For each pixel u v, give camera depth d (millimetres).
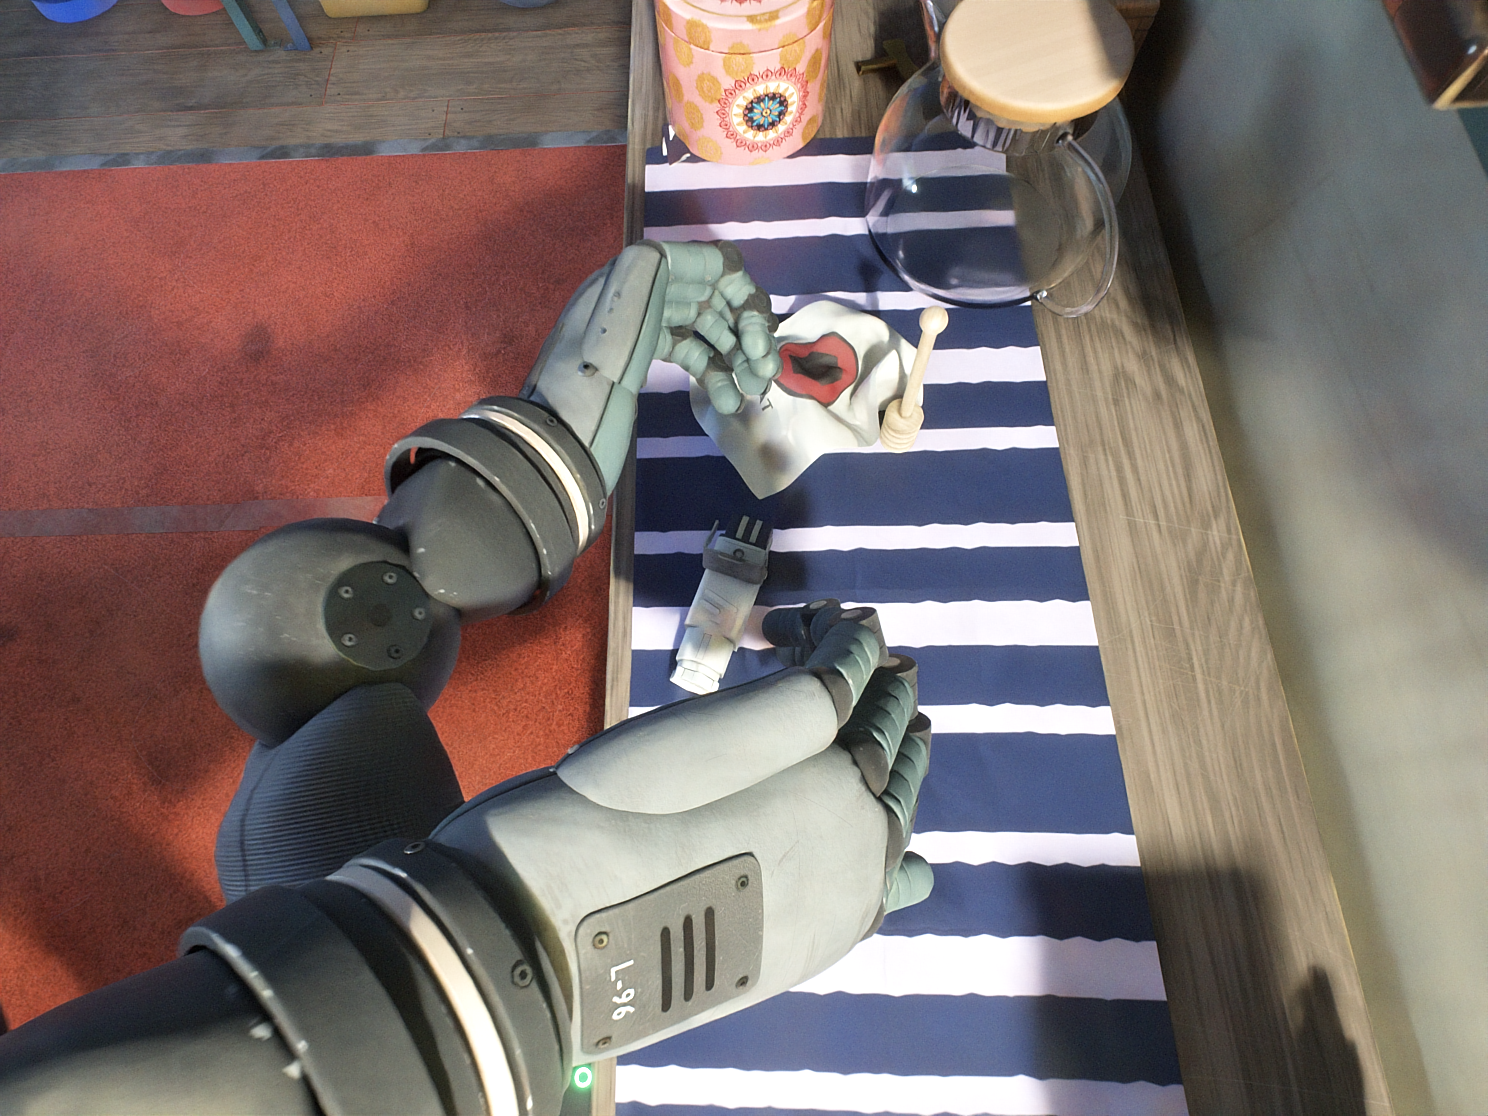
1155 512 436
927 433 458
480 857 145
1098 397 462
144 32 1787
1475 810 318
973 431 457
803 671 181
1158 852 375
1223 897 367
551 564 238
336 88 1694
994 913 368
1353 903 384
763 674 413
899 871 242
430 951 126
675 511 448
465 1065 119
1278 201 425
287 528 207
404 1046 113
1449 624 328
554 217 1541
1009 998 356
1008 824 382
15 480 1390
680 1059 354
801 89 496
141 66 1748
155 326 1495
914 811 240
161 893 1136
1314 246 400
